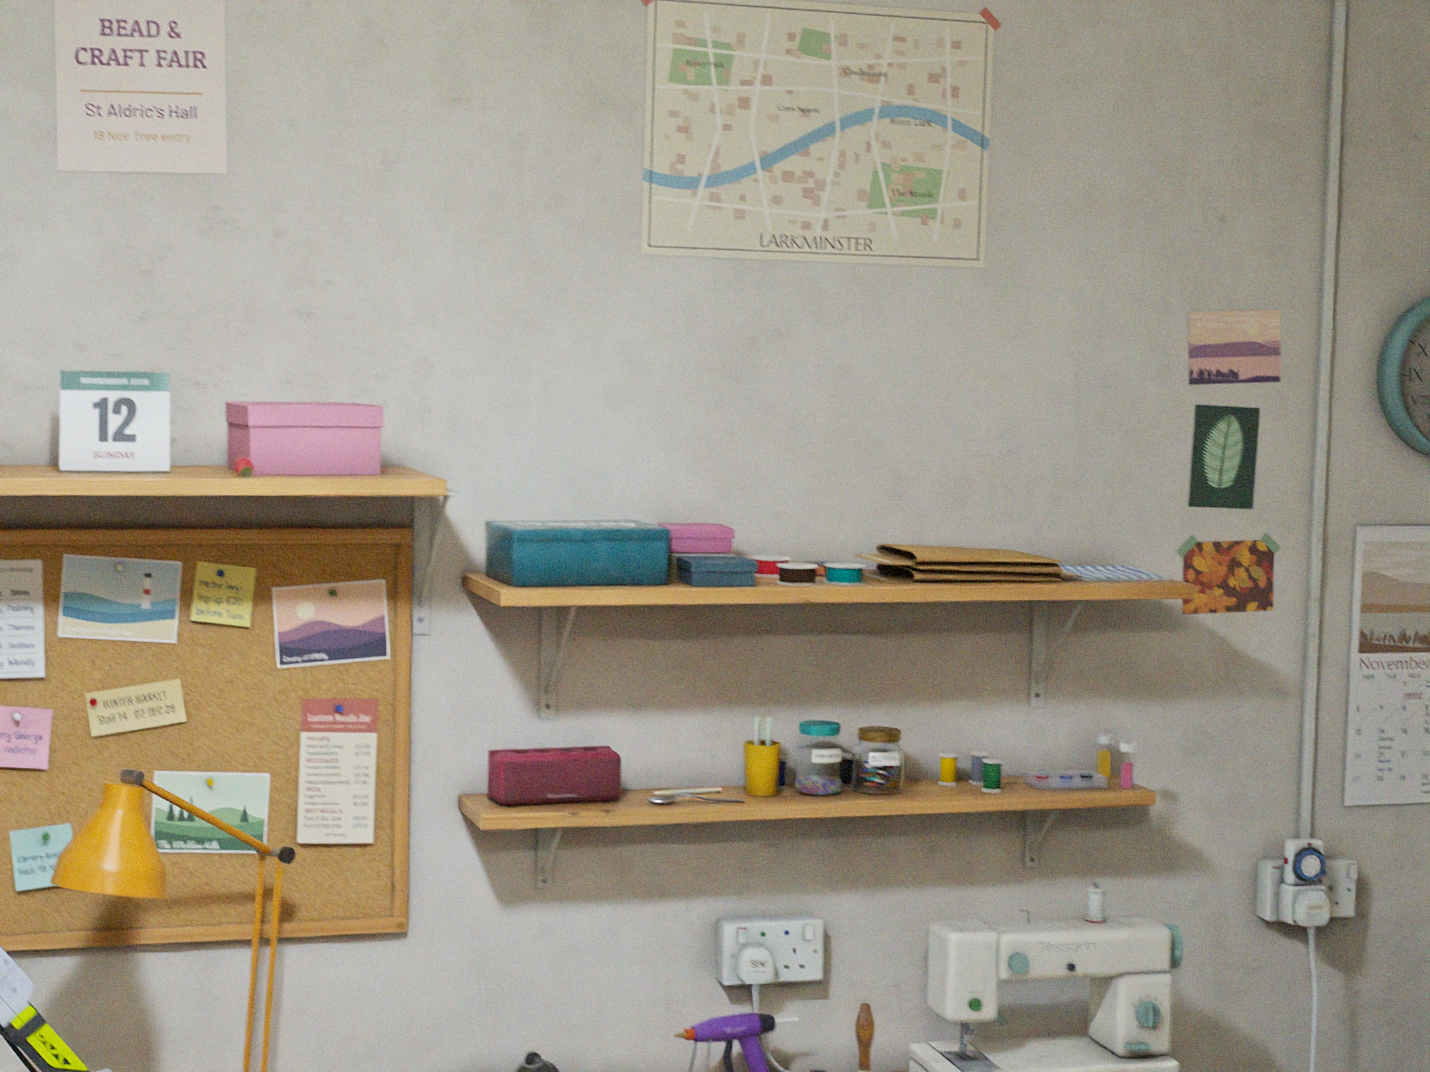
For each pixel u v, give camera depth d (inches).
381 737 133.78
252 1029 133.68
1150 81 143.86
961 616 143.40
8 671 127.60
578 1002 138.81
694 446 137.91
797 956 140.71
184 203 128.88
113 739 129.73
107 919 130.45
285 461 123.85
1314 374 148.57
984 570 134.99
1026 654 144.78
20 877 128.82
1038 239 142.72
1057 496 144.47
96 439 122.62
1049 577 136.40
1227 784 149.31
